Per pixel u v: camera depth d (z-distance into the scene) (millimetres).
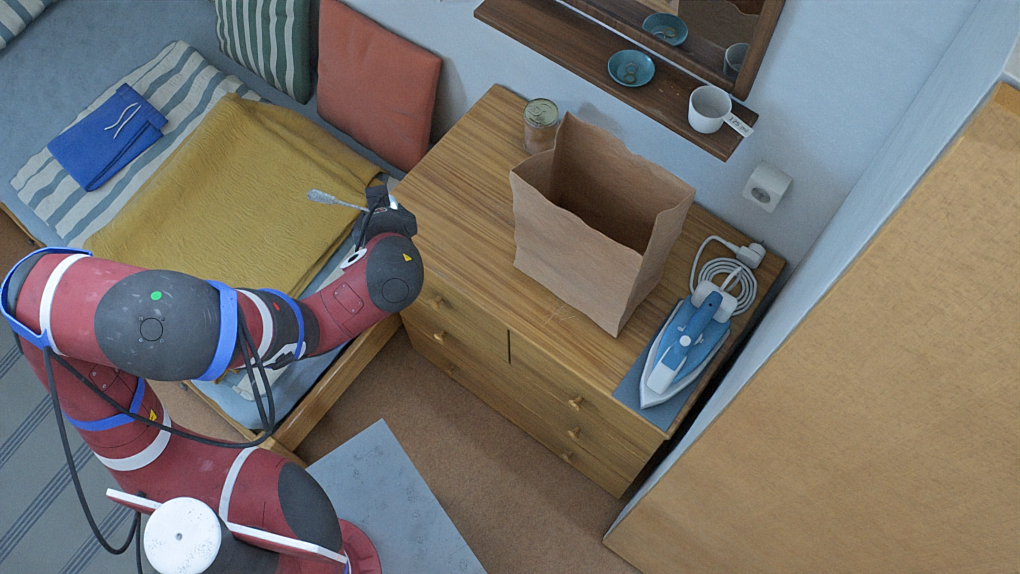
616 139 1276
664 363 1341
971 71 476
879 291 503
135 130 2025
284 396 1924
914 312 494
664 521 1423
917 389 560
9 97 2264
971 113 372
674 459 1187
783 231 1523
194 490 986
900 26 989
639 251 1522
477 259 1583
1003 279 416
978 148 362
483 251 1590
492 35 1644
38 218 2086
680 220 1302
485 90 1845
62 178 2002
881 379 583
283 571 962
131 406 867
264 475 1000
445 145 1695
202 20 2365
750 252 1540
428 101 1908
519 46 1614
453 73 1878
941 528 707
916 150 537
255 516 981
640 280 1457
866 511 794
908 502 712
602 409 1576
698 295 1412
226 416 1985
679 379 1411
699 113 1308
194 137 1959
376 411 2331
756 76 1246
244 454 1022
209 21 2359
